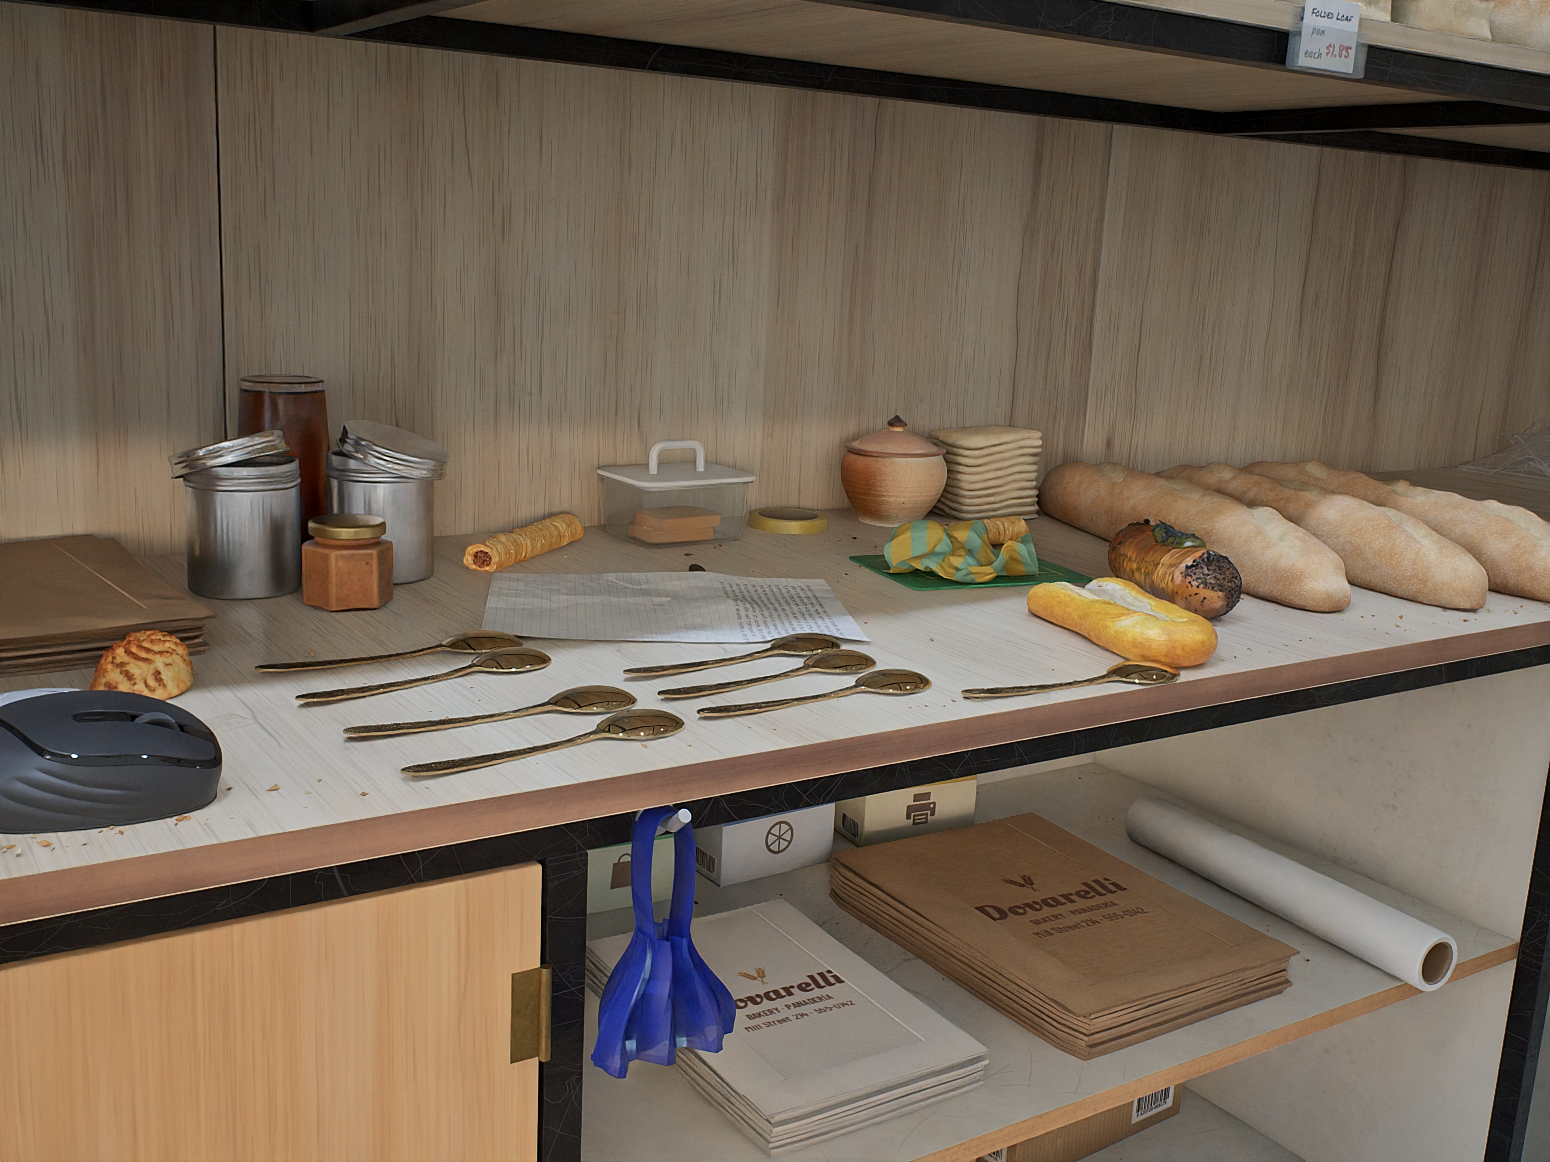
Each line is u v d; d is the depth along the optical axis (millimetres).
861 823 1640
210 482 1136
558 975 864
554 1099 880
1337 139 1951
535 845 838
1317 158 1978
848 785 952
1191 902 1444
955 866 1498
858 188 1603
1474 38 1266
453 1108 845
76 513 1254
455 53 1345
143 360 1258
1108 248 1812
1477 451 2304
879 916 1446
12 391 1210
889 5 961
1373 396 2141
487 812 789
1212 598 1215
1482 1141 1551
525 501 1470
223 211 1267
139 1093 746
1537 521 1398
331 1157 810
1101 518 1556
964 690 997
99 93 1200
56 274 1210
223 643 1042
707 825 899
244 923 758
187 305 1267
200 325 1276
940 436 1644
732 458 1587
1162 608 1140
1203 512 1406
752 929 1359
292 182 1292
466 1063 843
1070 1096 1188
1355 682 1217
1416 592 1339
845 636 1130
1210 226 1897
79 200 1208
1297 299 2013
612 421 1503
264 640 1054
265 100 1267
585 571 1311
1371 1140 1662
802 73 1507
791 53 1452
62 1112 727
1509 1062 1510
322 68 1287
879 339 1658
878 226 1627
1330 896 1461
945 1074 1159
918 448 1562
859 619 1192
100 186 1214
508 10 1251
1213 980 1307
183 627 991
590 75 1417
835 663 1039
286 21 1238
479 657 1010
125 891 696
